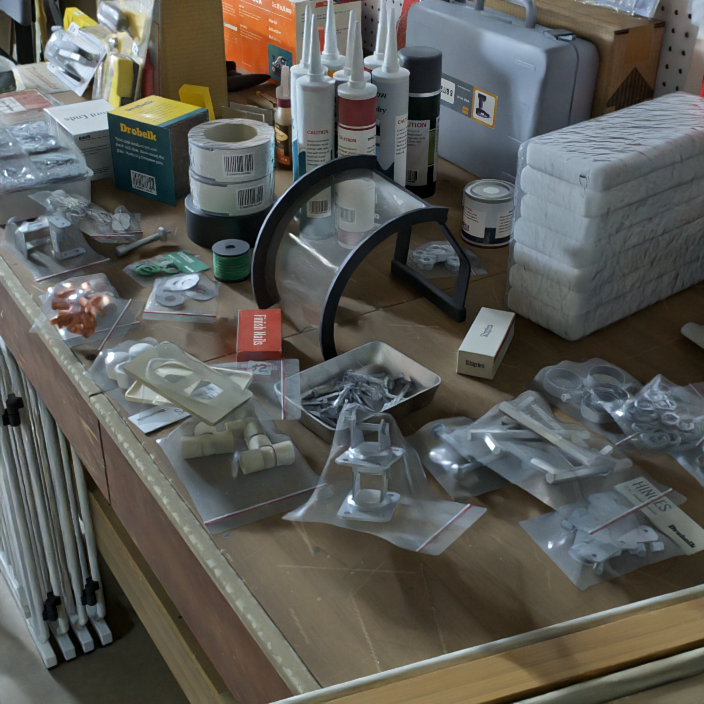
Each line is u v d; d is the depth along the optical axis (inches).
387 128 55.40
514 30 59.67
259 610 33.68
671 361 46.66
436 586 34.63
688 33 59.02
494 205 55.02
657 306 50.96
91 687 75.96
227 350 47.29
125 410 43.21
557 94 57.59
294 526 37.14
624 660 31.03
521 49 57.92
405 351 47.28
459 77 63.22
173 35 69.65
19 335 55.05
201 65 71.52
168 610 62.53
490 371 45.10
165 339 48.08
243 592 34.36
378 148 56.17
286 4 76.13
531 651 31.30
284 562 35.57
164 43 69.64
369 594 34.31
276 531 36.91
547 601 34.08
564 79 57.31
